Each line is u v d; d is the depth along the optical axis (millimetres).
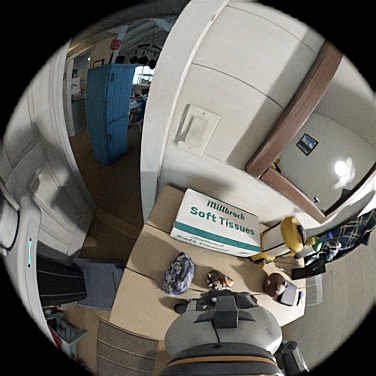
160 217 298
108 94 704
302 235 193
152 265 222
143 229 263
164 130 240
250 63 103
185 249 273
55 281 175
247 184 330
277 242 237
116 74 572
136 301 160
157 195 461
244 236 268
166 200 335
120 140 1466
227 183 345
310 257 431
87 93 582
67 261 507
